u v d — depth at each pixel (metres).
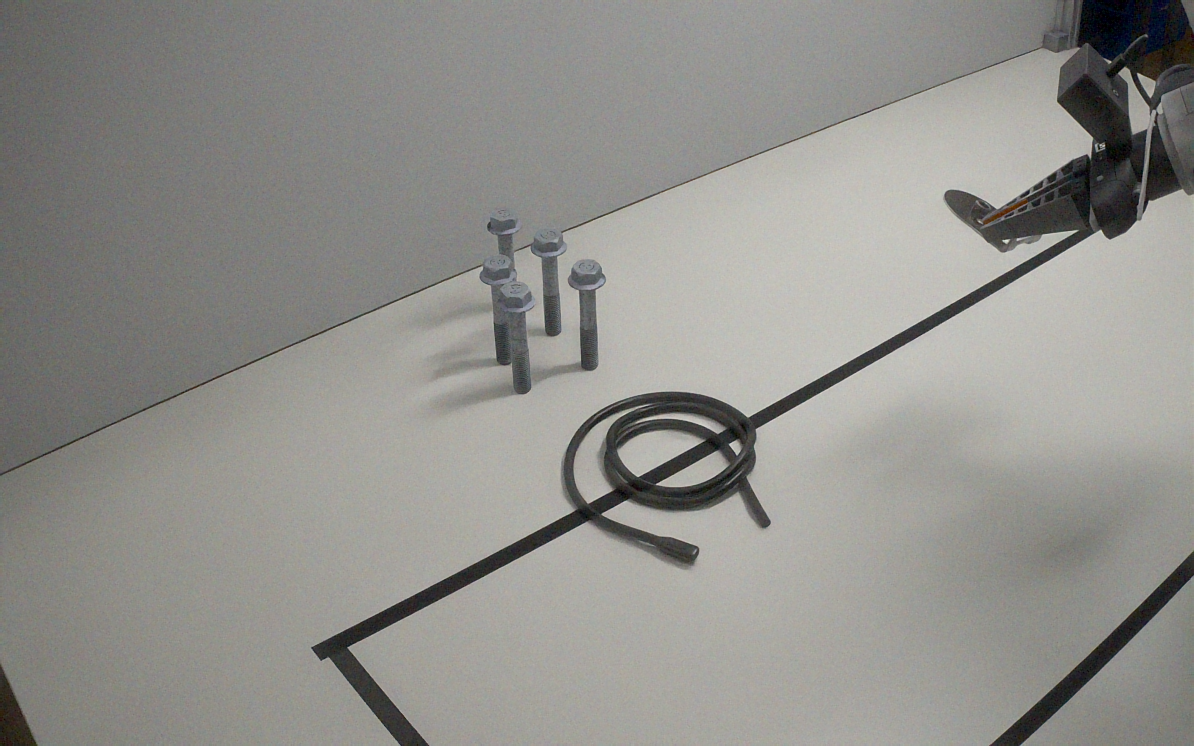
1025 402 1.091
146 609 0.912
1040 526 0.962
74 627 0.894
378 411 1.106
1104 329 1.180
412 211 1.210
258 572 0.946
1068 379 1.116
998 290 1.239
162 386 1.117
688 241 1.325
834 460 1.038
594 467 1.040
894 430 1.067
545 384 1.132
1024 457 1.031
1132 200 0.823
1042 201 0.883
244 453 1.063
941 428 1.066
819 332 1.186
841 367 1.141
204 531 0.983
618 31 1.264
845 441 1.057
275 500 1.014
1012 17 1.693
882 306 1.219
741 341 1.178
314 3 1.036
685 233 1.338
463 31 1.148
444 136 1.192
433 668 0.868
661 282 1.262
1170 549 0.930
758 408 1.097
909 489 1.005
